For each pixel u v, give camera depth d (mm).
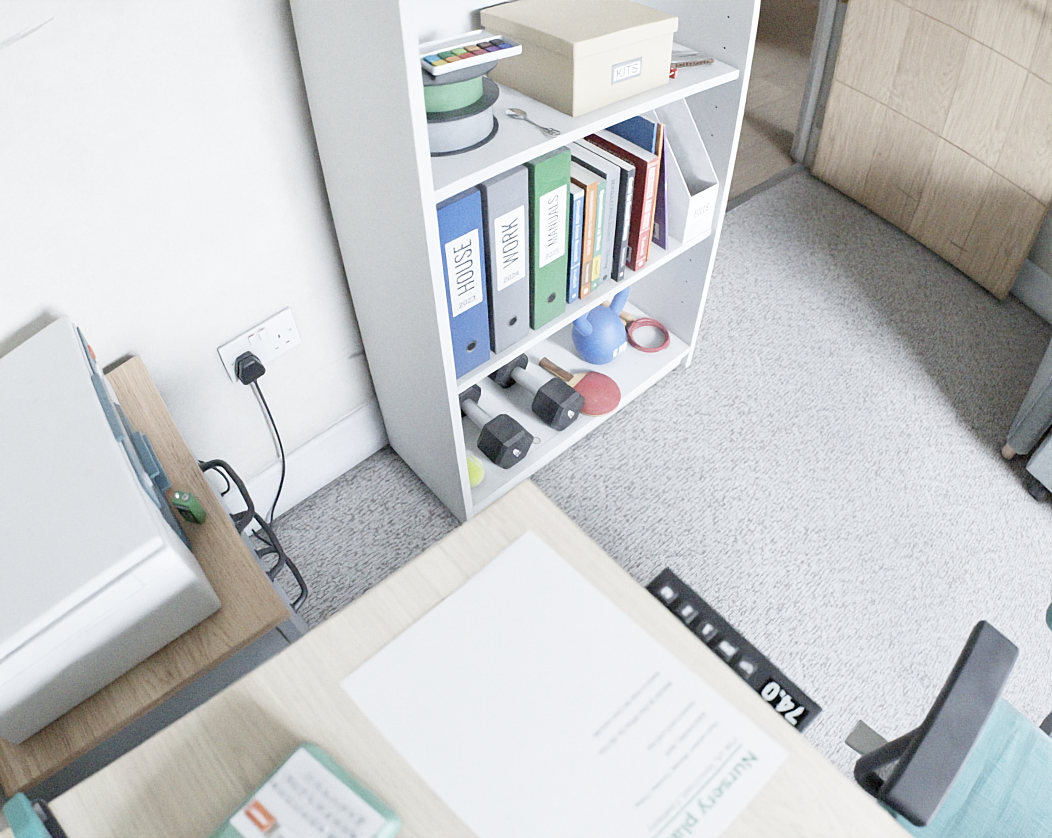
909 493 1431
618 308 1543
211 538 749
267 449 1327
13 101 604
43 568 538
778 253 1972
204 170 876
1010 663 524
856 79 1866
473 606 551
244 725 484
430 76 797
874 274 1919
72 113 677
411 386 1205
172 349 1027
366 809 415
